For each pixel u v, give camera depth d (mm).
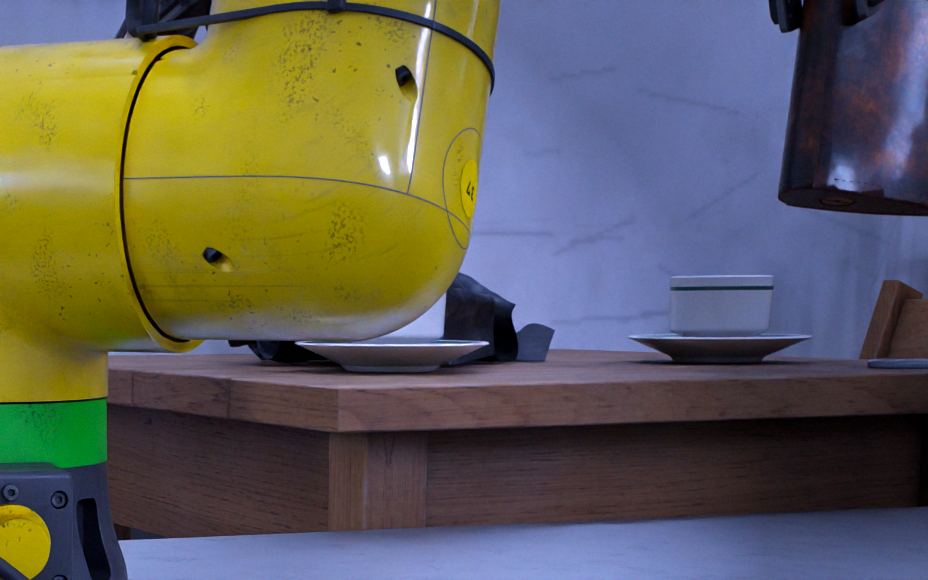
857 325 2176
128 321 840
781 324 2134
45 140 823
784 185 1346
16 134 830
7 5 1738
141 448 1605
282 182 781
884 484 1450
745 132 2083
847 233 2154
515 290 1992
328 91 778
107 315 841
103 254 819
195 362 1605
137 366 1513
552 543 1143
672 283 1572
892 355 2012
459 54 797
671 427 1367
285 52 788
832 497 1432
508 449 1314
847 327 2171
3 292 853
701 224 2075
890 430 1445
